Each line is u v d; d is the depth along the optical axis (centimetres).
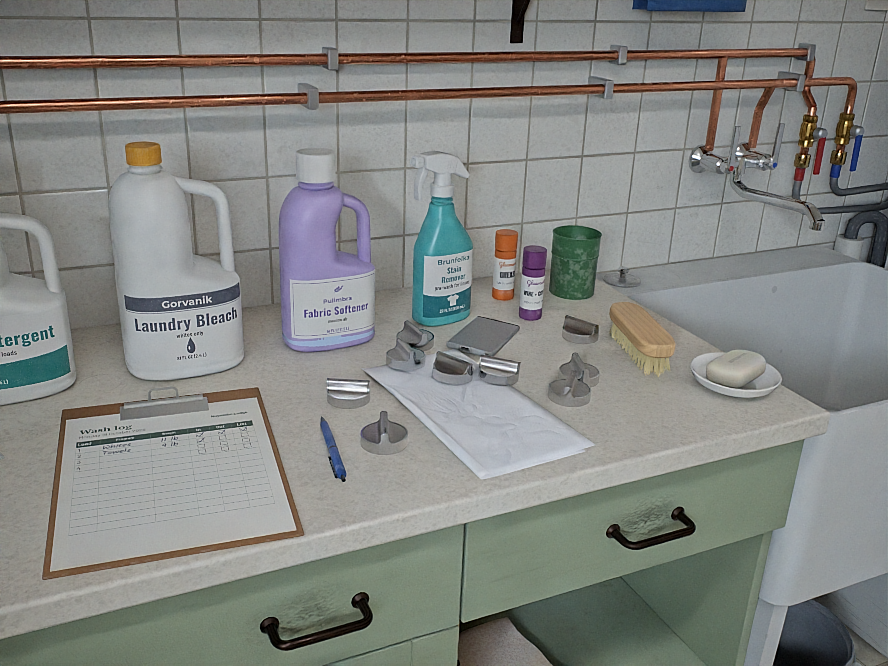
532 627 142.4
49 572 77.2
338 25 126.9
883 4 168.3
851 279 175.9
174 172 124.8
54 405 105.4
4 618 73.5
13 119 113.8
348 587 90.6
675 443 102.3
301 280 116.8
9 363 102.9
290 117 128.8
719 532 113.4
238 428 101.0
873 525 130.5
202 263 113.3
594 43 145.7
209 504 87.1
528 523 98.2
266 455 95.8
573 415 107.7
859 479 123.5
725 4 142.5
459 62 134.3
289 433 101.3
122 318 110.1
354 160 135.5
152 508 86.1
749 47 159.4
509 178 148.3
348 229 139.3
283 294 119.6
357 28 128.2
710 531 112.5
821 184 179.9
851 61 171.0
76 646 79.7
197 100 117.4
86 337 123.7
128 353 111.3
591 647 138.7
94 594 76.2
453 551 95.0
